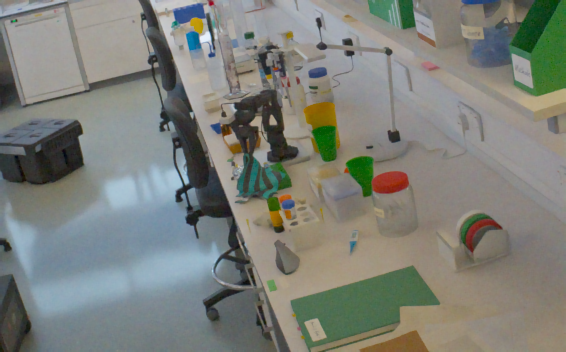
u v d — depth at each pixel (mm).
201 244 4279
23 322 3524
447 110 2735
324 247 2171
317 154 2834
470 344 1631
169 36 5172
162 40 4882
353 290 1892
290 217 2203
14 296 3516
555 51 1419
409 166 2599
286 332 1799
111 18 7709
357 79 3602
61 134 5618
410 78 3048
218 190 3398
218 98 3622
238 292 3532
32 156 5413
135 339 3446
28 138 5546
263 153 2880
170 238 4405
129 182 5314
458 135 2684
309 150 2884
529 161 2189
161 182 5229
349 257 2095
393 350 1659
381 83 3447
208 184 3476
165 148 5855
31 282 4101
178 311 3637
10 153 5518
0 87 8191
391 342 1690
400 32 2024
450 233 2125
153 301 3757
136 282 3964
